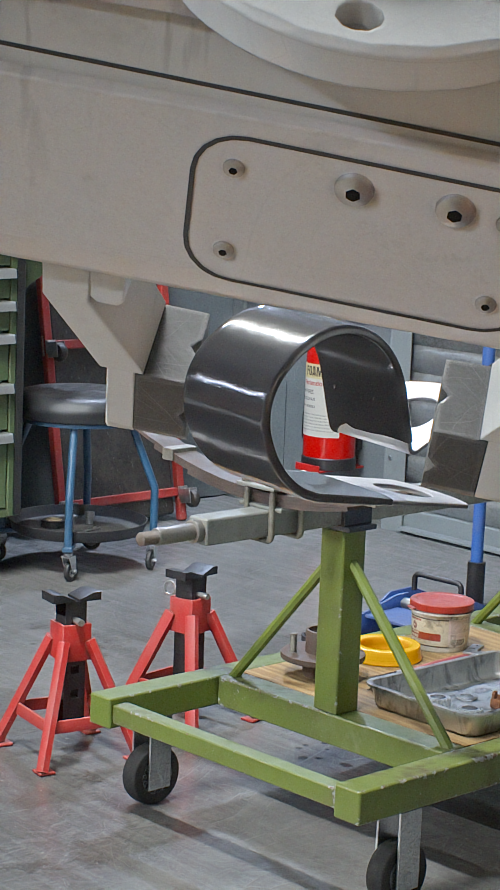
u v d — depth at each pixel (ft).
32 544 16.823
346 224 0.981
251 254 1.007
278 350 1.100
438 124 0.937
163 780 10.652
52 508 16.554
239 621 14.566
